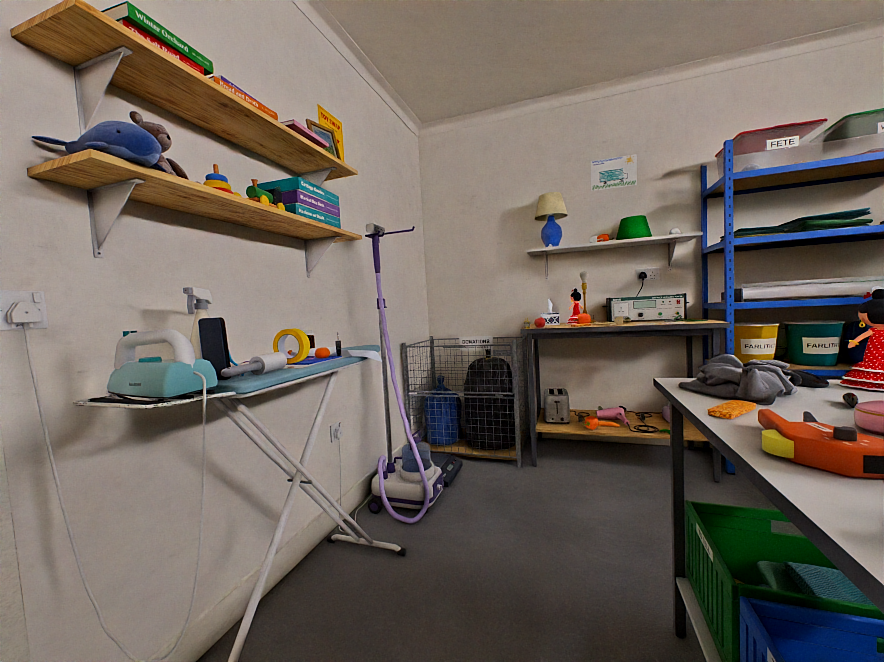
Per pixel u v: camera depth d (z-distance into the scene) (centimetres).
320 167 163.5
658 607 126.6
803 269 233.3
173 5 117.0
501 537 169.5
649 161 256.2
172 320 113.6
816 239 224.9
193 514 118.0
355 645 118.3
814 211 229.5
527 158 282.2
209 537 122.9
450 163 301.9
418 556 159.4
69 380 89.9
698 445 257.7
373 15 187.9
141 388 77.9
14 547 79.1
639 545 158.9
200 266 122.8
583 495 202.3
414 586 142.2
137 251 105.0
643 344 265.8
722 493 196.8
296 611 133.2
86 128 93.9
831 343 204.7
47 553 85.2
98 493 94.7
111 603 96.6
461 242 303.7
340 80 203.7
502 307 296.7
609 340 272.9
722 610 85.4
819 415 74.4
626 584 137.6
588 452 259.4
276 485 151.1
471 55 221.6
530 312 289.9
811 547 101.5
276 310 154.1
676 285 256.5
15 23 82.9
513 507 194.0
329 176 174.7
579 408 283.3
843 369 196.8
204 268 124.2
